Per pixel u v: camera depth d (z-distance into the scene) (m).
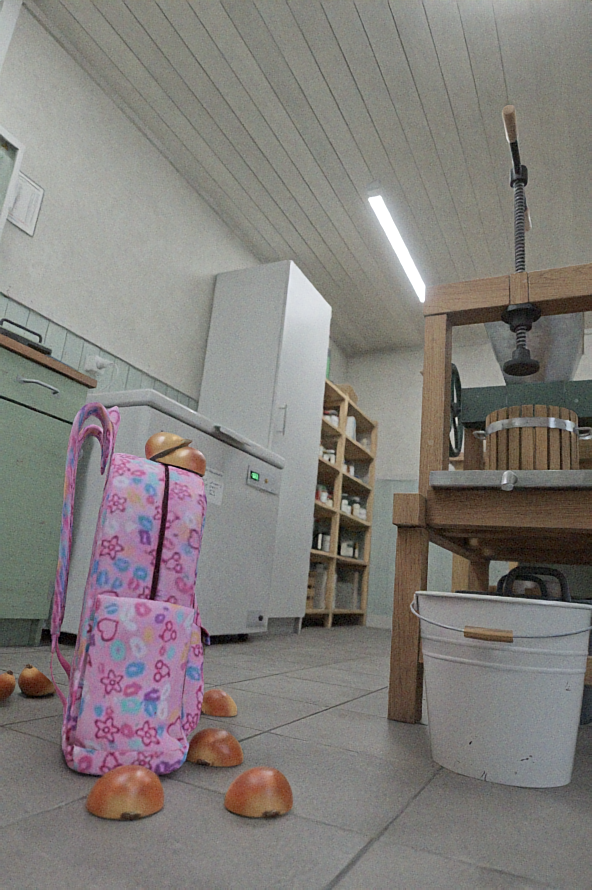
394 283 4.030
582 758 0.981
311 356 3.341
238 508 2.365
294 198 3.248
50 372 1.749
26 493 1.660
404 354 5.048
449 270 3.804
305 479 3.223
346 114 2.628
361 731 1.044
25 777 0.656
